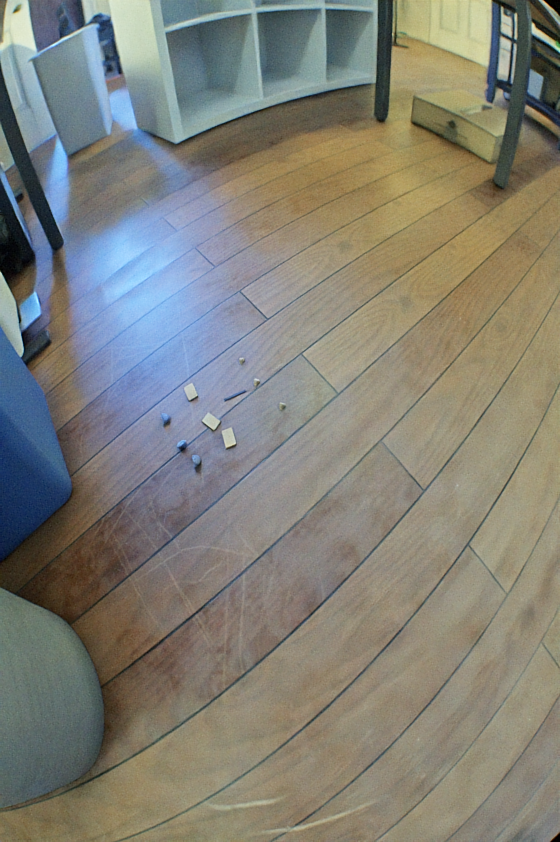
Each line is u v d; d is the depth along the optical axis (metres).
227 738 0.321
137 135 1.117
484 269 0.616
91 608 0.395
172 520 0.443
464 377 0.503
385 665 0.345
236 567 0.411
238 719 0.331
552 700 0.277
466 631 0.347
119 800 0.278
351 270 0.624
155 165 0.931
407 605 0.372
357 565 0.400
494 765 0.259
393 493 0.435
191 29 0.971
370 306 0.580
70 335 0.617
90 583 0.409
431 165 0.832
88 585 0.408
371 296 0.590
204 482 0.463
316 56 1.074
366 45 1.138
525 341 0.528
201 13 0.913
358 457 0.461
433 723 0.305
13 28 0.738
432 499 0.426
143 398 0.532
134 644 0.374
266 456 0.473
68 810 0.258
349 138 0.920
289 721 0.327
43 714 0.219
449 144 0.921
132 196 0.848
